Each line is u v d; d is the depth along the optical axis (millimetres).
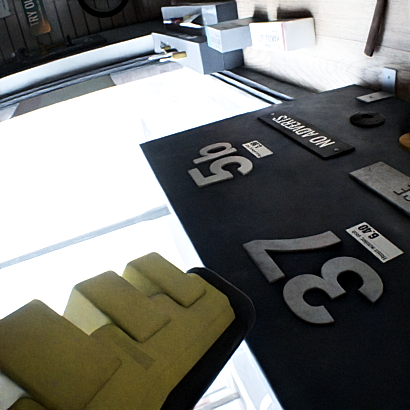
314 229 323
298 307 250
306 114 556
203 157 479
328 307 249
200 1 1275
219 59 1074
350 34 620
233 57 1085
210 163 468
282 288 272
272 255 305
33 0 2390
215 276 57
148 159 513
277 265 294
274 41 748
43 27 2510
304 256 297
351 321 235
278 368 217
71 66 1627
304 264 289
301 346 227
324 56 719
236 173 434
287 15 791
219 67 1086
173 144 543
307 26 707
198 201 396
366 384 195
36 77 1594
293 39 710
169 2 2422
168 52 1264
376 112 504
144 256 53
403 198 329
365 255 284
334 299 253
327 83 743
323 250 298
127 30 2233
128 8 2663
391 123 482
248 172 429
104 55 1655
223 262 308
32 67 1595
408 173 371
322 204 352
